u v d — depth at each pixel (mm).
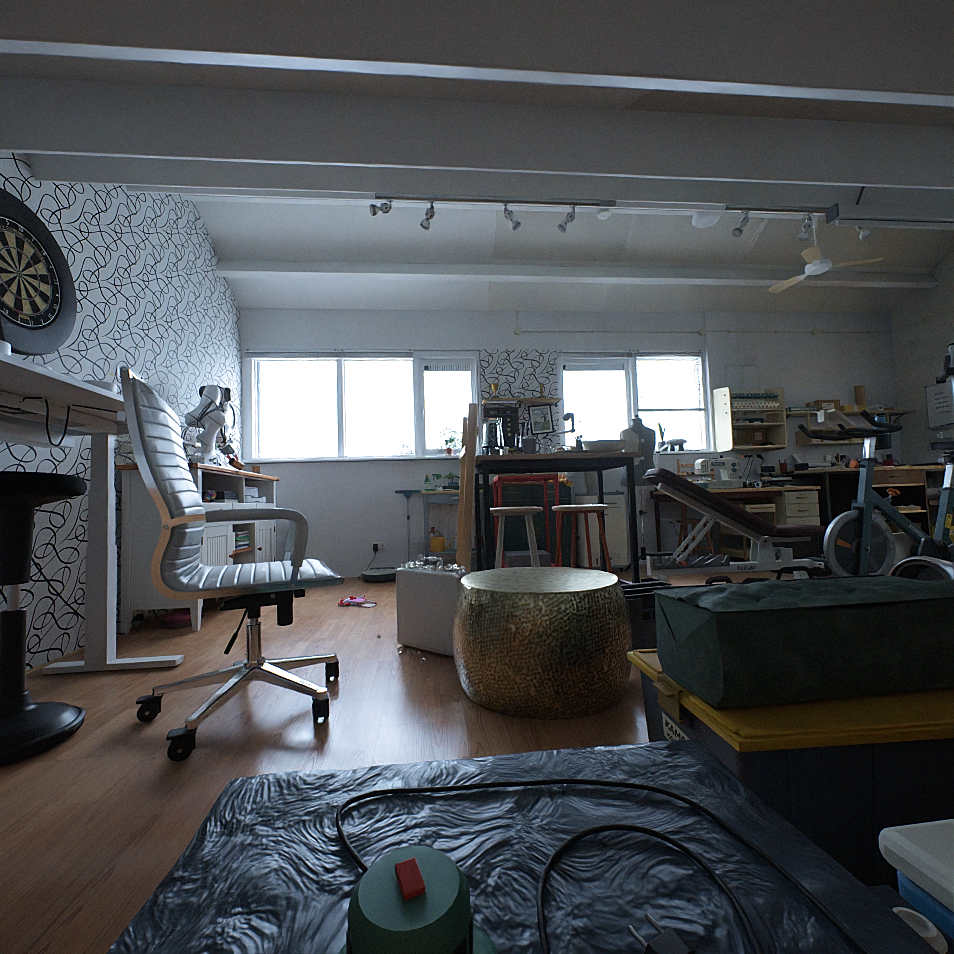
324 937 352
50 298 2118
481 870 412
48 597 2115
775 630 773
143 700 1474
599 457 2333
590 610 1433
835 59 662
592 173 1491
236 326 4336
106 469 2011
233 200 3493
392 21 599
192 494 1451
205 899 390
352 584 3986
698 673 808
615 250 4212
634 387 4801
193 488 1523
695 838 441
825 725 711
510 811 490
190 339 3471
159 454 1324
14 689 1348
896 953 327
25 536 1380
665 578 2572
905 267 4598
